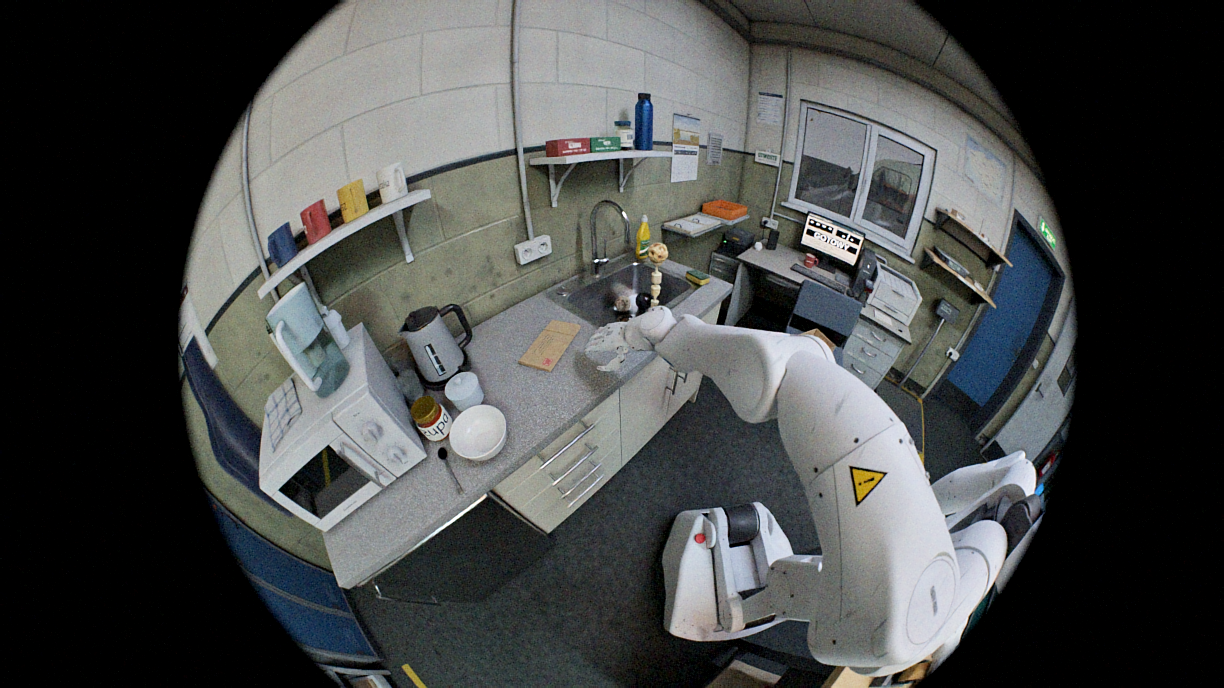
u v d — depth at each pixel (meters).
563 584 0.954
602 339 0.718
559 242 1.105
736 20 0.871
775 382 0.210
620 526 1.204
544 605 0.857
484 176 0.725
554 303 1.072
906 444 0.109
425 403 0.566
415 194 0.443
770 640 0.643
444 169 0.611
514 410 0.689
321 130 0.224
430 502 0.467
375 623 0.445
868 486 0.108
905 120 0.780
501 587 0.896
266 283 0.203
